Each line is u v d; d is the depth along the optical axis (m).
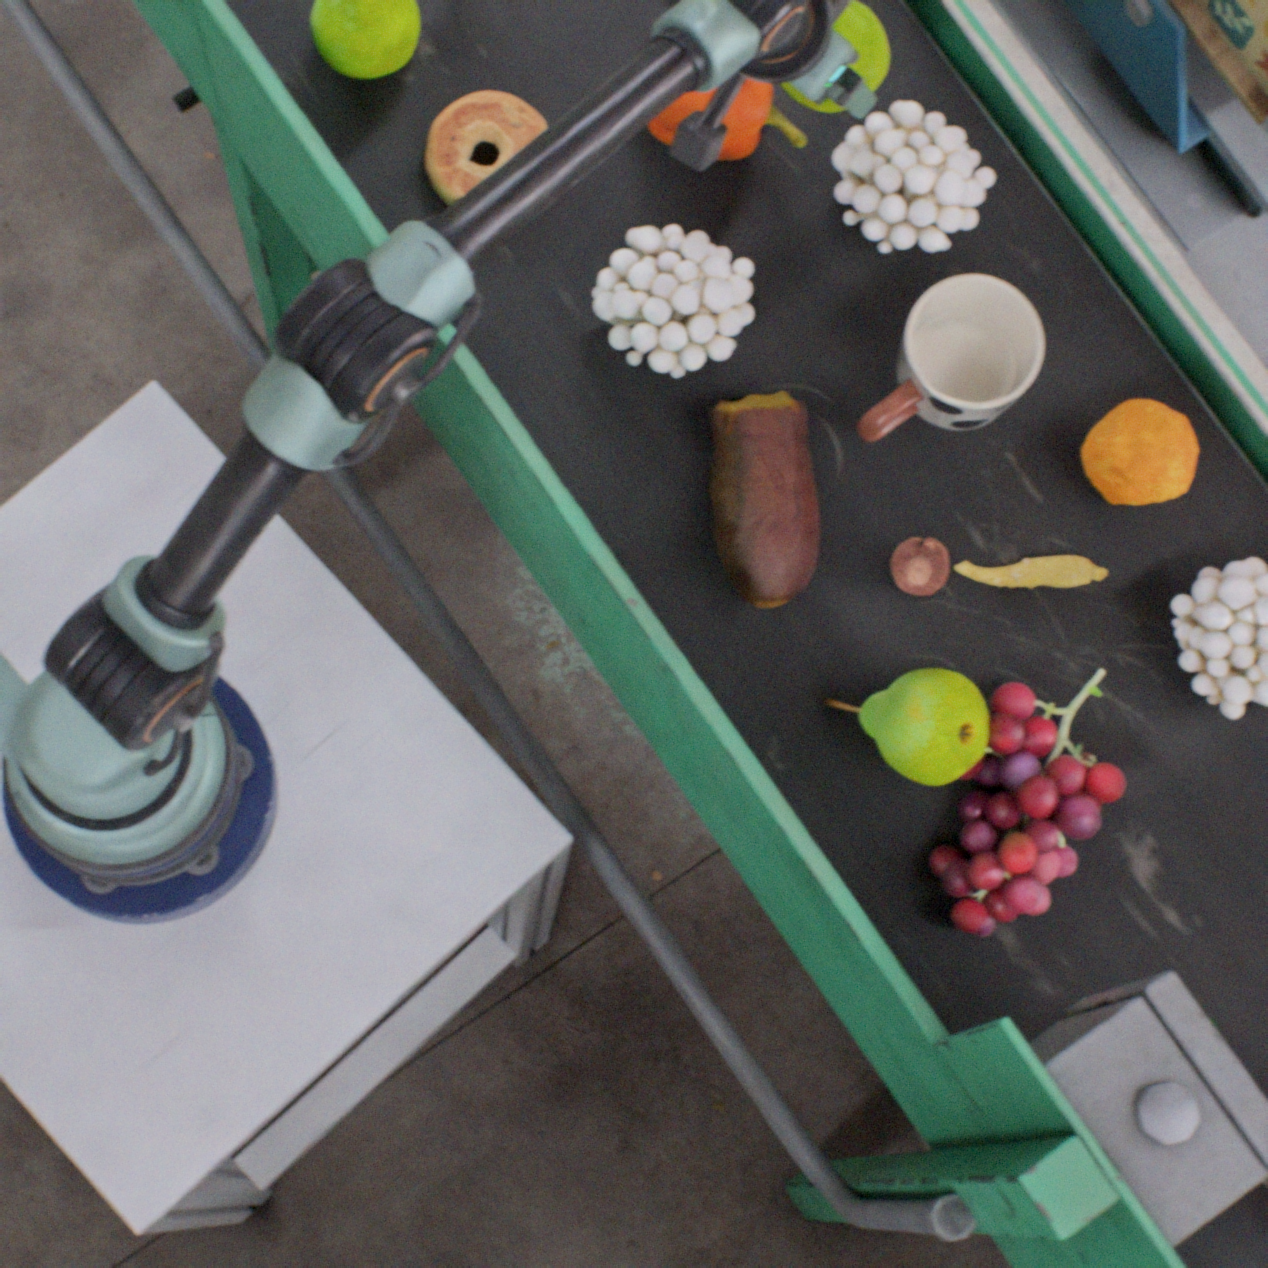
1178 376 1.805
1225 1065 1.402
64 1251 2.405
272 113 1.731
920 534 1.770
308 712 1.777
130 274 2.610
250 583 1.793
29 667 1.772
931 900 1.717
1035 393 1.796
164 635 1.416
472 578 2.564
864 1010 1.743
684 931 2.502
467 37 1.828
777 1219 2.450
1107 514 1.781
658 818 2.524
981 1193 1.501
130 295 2.605
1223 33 1.962
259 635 1.786
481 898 1.757
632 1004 2.485
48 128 2.638
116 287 2.606
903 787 1.732
